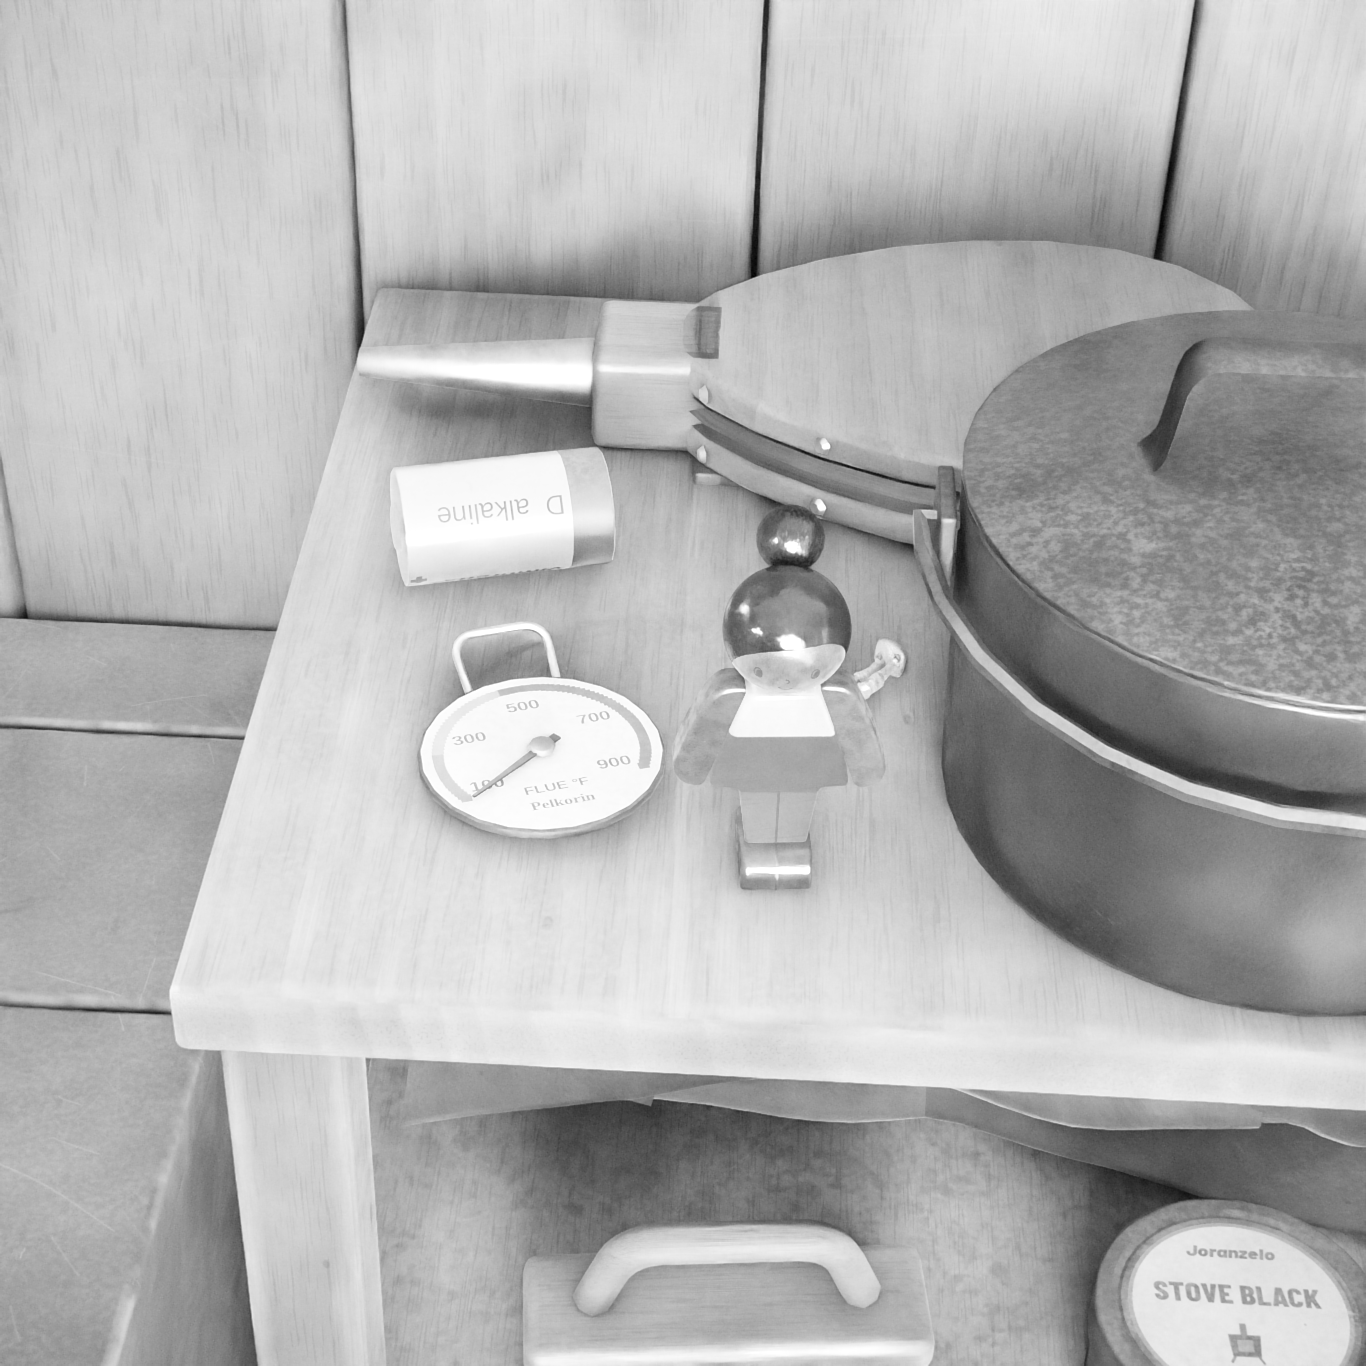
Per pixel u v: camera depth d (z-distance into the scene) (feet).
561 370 2.526
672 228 2.795
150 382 2.948
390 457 2.542
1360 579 1.820
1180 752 1.806
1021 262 2.657
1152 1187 2.725
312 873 2.043
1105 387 2.039
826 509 2.432
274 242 2.830
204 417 2.973
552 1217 2.670
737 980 1.958
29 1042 2.564
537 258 2.825
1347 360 1.878
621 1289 2.449
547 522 2.319
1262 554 1.841
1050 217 2.769
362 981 1.946
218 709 3.003
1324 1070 1.925
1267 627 1.787
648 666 2.276
